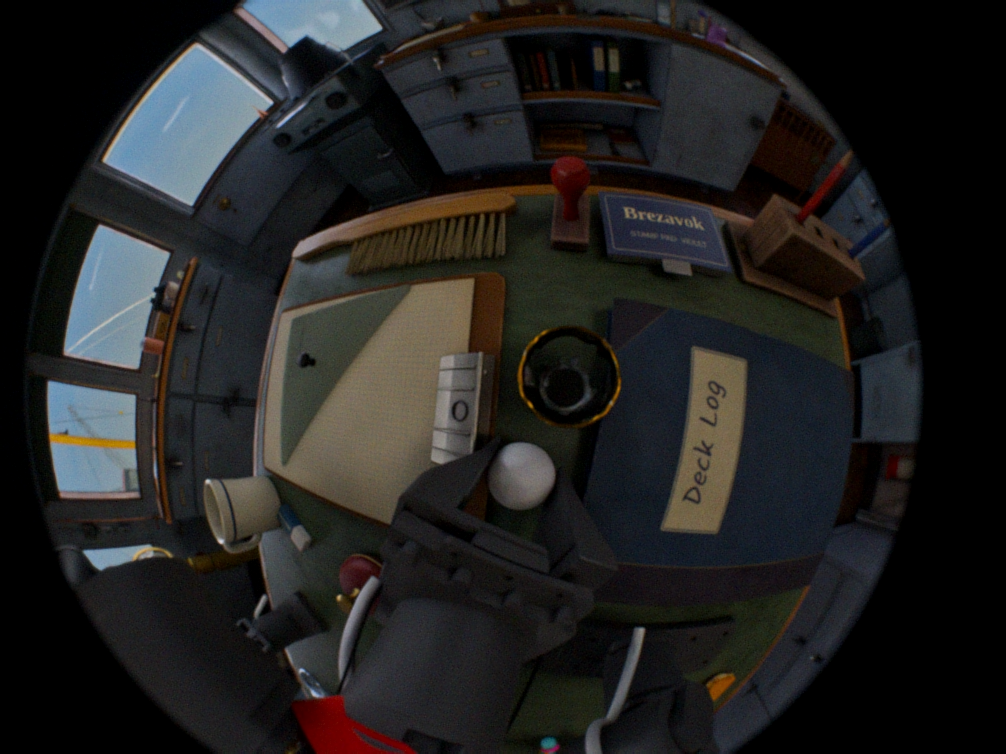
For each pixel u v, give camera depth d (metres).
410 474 0.195
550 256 0.185
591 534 0.096
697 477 0.116
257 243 1.276
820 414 0.076
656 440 0.128
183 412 0.802
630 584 0.118
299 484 0.239
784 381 0.095
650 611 0.124
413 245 0.217
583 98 0.583
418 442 0.196
